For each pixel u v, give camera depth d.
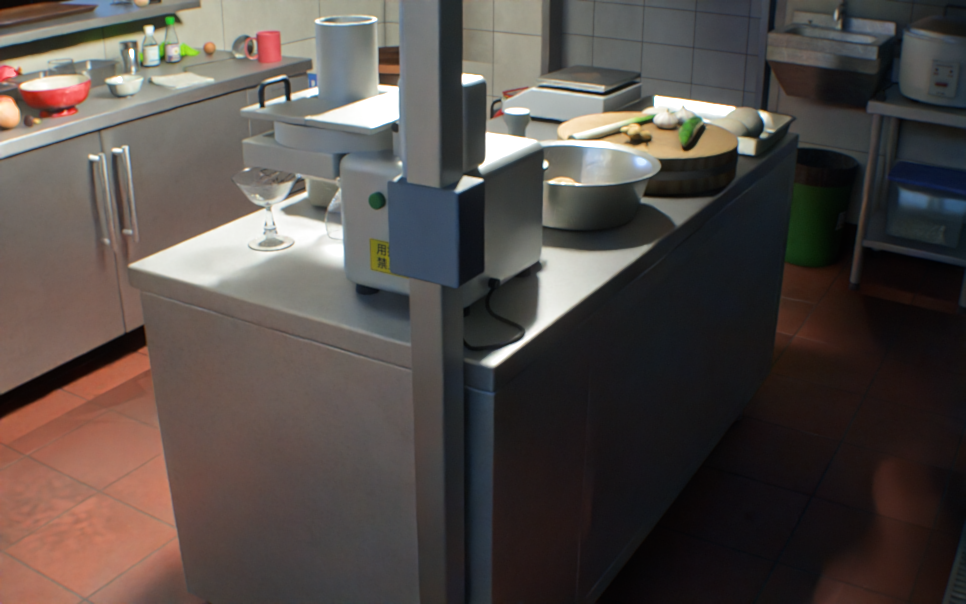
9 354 2.628
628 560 2.246
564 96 2.485
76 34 3.361
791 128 4.026
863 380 3.020
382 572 1.600
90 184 2.743
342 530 1.613
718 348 2.263
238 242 1.757
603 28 5.684
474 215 1.225
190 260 1.680
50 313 2.721
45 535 2.292
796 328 3.357
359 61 1.550
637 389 1.847
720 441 2.706
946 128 3.702
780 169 2.405
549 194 1.772
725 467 2.590
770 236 2.460
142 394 2.922
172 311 1.639
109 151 2.774
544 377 1.479
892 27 3.658
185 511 1.829
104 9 3.396
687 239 1.902
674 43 5.501
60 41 3.311
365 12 4.704
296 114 1.485
